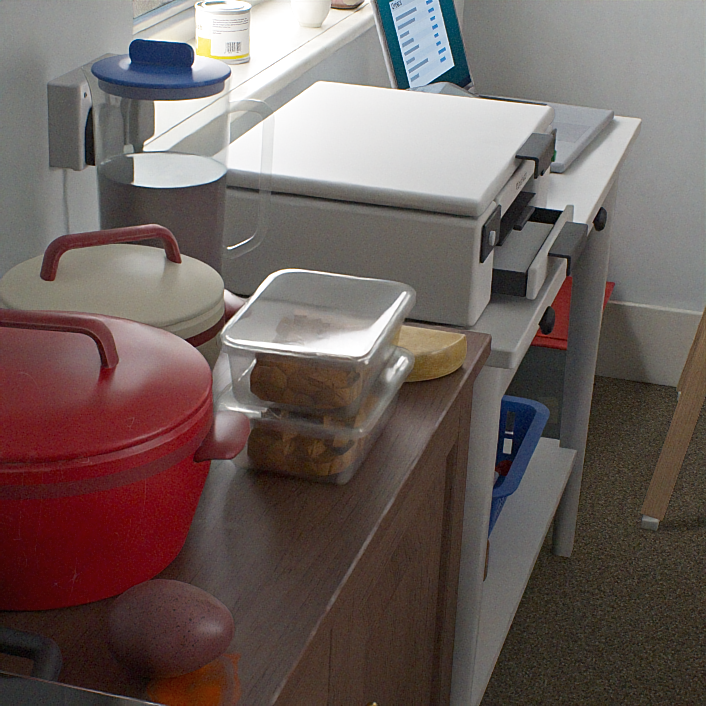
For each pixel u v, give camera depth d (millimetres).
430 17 2478
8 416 1045
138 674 1013
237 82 2133
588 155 2376
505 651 2542
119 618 999
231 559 1162
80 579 1078
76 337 1155
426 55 2442
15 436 1032
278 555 1170
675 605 2688
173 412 1082
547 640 2576
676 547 2865
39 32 1569
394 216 1709
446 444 1495
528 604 2672
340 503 1245
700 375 2879
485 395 1746
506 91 3389
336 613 1130
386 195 1703
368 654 1311
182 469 1093
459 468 1575
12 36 1518
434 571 1534
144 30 2249
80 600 1090
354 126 1920
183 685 1018
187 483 1104
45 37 1583
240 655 1052
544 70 3352
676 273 3427
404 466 1306
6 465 1026
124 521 1066
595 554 2831
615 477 3102
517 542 2444
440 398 1429
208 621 1005
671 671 2511
